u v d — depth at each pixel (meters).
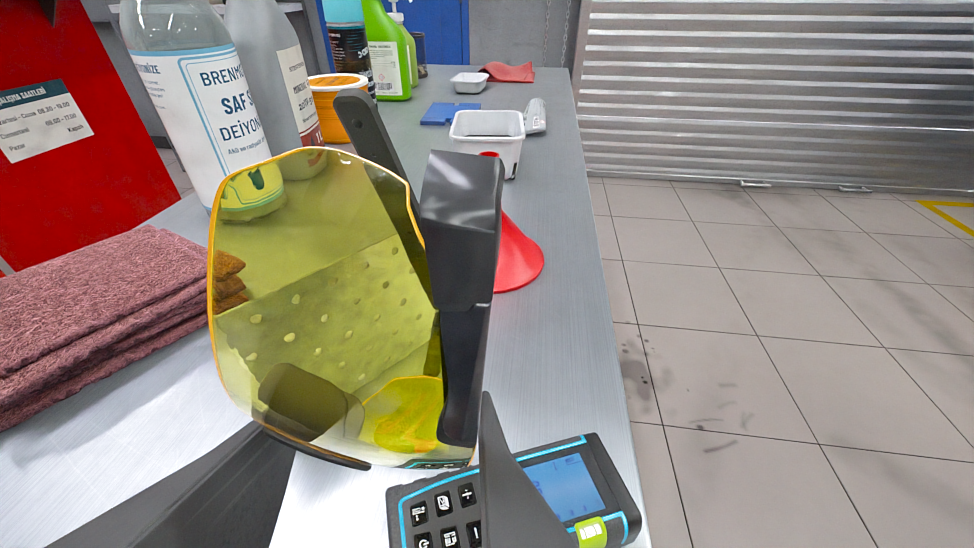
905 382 1.357
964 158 2.375
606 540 0.175
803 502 1.049
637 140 2.569
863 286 1.773
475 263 0.052
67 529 0.196
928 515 1.024
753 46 2.199
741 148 2.514
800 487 1.080
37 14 1.343
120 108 1.634
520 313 0.320
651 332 1.547
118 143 1.638
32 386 0.229
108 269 0.303
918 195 2.500
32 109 1.351
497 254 0.055
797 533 0.991
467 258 0.052
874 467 1.123
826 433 1.207
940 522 1.011
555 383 0.265
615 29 2.242
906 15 2.034
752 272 1.857
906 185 2.506
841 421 1.239
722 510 1.034
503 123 0.585
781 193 2.524
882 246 2.036
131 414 0.247
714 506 1.041
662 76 2.341
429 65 1.187
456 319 0.056
